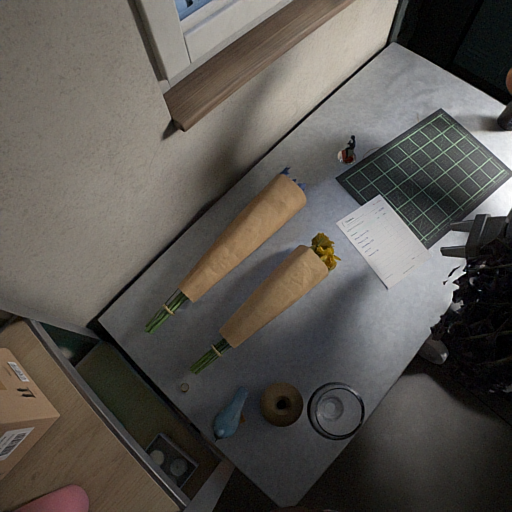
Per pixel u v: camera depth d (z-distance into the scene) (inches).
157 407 32.48
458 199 34.78
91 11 14.97
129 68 18.74
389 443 56.10
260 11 25.47
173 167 28.17
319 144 38.06
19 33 13.33
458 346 9.93
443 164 36.38
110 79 18.28
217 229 34.95
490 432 55.46
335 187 36.01
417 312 31.01
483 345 9.00
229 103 28.20
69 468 18.93
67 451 19.28
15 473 18.90
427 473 53.90
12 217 18.90
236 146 33.57
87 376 33.77
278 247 33.95
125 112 20.68
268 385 29.49
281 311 29.77
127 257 31.30
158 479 18.63
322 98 41.11
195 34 22.43
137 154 23.96
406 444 55.84
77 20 14.76
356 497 53.33
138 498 18.25
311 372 29.69
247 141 34.53
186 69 25.18
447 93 40.24
